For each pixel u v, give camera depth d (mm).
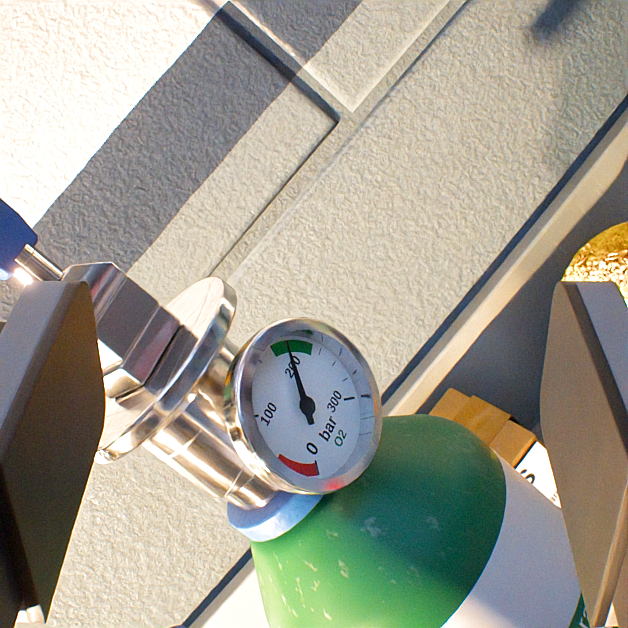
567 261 639
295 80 601
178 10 570
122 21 563
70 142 570
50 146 567
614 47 650
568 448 108
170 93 579
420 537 236
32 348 102
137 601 642
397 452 251
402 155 626
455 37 619
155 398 218
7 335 104
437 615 234
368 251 634
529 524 253
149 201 590
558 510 276
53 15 551
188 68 579
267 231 616
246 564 639
